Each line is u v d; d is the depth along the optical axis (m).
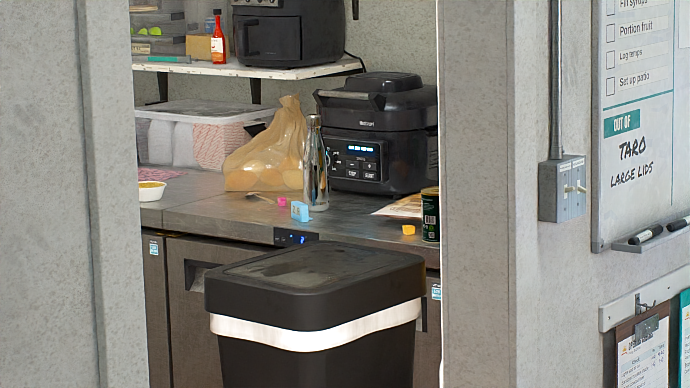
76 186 1.802
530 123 2.599
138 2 5.222
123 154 1.836
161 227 4.277
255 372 3.193
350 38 4.833
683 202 3.131
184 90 5.286
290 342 3.090
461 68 2.603
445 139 2.648
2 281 1.726
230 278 3.185
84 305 1.830
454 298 2.692
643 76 2.933
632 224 2.954
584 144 2.793
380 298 3.191
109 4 1.795
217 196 4.429
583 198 2.723
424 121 4.286
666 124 3.033
